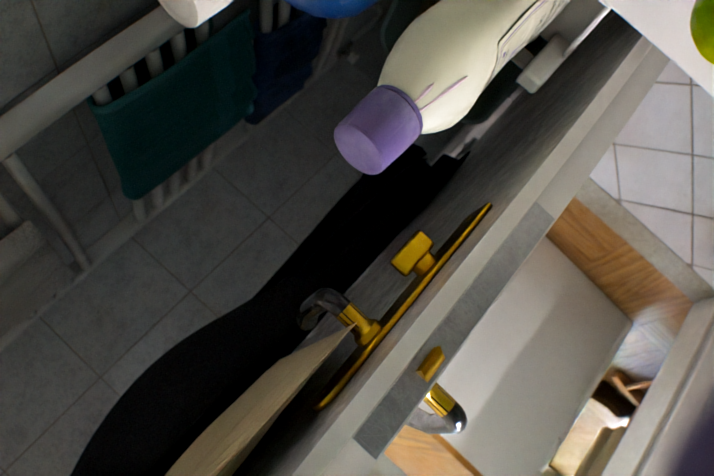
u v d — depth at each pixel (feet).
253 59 2.881
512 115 3.723
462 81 1.202
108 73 2.141
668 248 5.187
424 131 1.284
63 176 2.880
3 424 3.458
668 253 5.229
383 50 5.142
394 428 1.192
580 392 5.850
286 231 4.333
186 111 2.720
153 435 2.694
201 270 4.085
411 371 1.239
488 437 5.414
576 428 9.200
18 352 3.626
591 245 5.881
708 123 4.064
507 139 2.730
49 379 3.615
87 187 3.166
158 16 2.230
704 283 5.170
